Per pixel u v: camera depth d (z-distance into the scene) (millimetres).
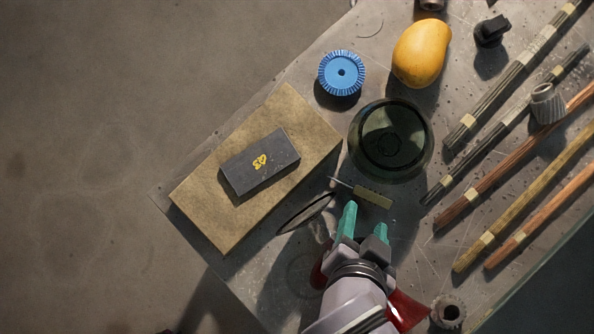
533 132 1031
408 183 1030
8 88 1920
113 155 1877
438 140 1036
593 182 1016
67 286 1834
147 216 1850
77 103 1903
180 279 1823
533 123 1033
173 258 1831
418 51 991
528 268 1003
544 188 1018
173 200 1005
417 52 991
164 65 1905
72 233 1853
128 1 1937
